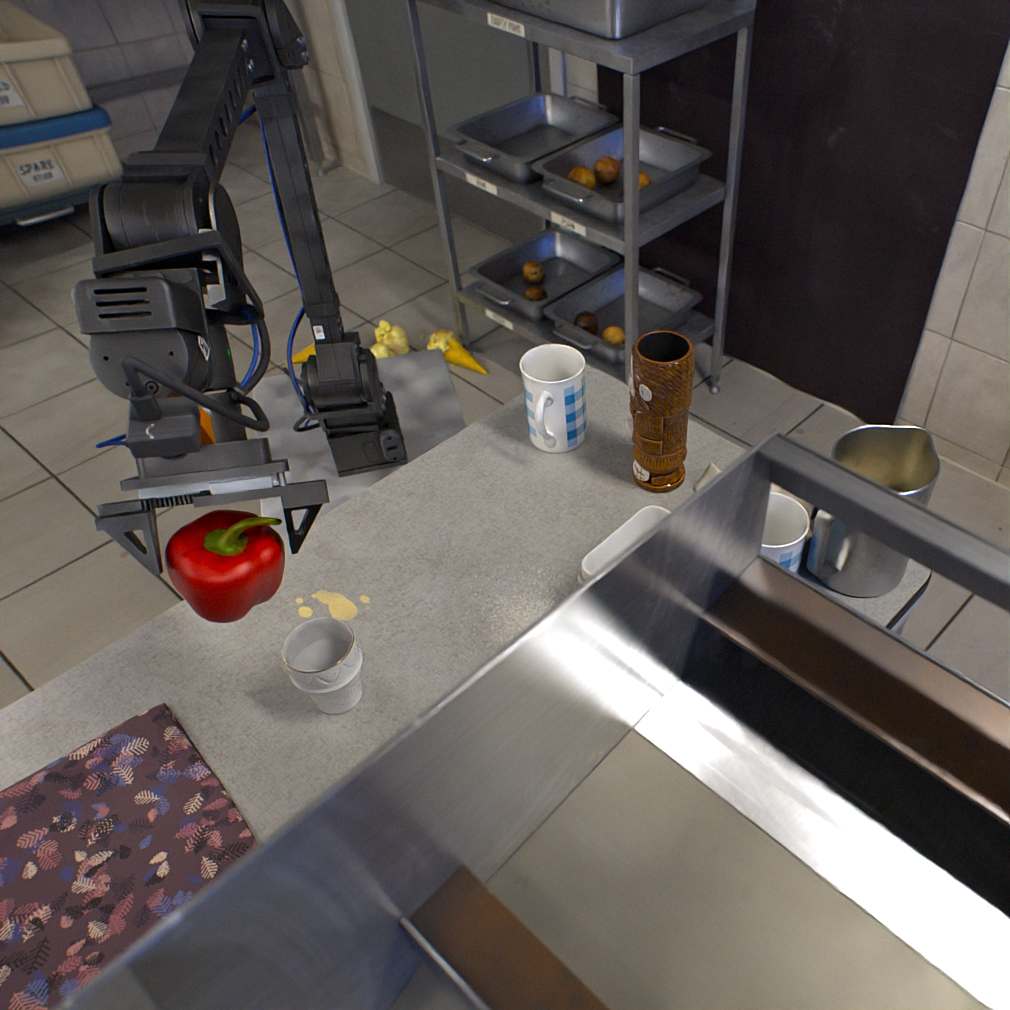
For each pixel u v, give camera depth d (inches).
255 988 11.89
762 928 15.09
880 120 71.95
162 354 22.19
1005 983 14.38
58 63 103.53
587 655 14.45
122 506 25.51
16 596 74.49
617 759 17.16
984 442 82.27
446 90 106.08
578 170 75.26
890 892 15.34
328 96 123.20
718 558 16.61
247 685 33.88
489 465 42.44
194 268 23.50
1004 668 69.61
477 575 37.66
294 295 106.12
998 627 72.35
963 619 72.90
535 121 86.44
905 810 16.24
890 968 14.60
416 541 39.01
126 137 129.76
